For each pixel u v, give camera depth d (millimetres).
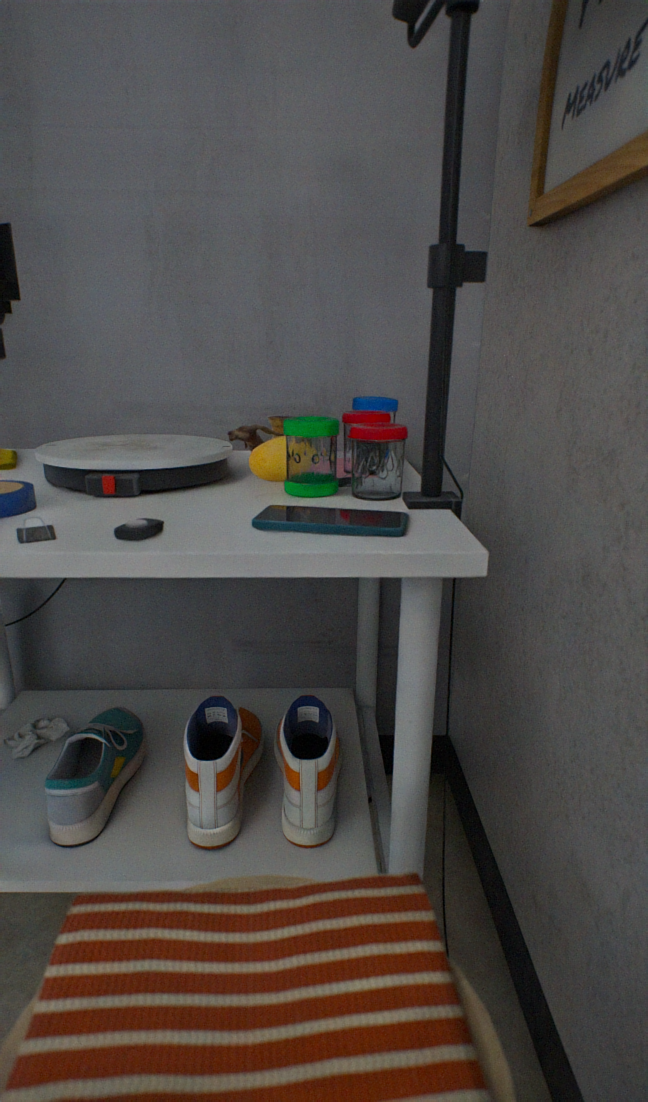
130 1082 365
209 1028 397
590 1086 724
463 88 639
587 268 725
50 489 856
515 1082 849
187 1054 382
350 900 485
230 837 903
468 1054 377
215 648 1355
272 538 643
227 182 1081
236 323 1152
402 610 668
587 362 727
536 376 888
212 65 1029
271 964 440
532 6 914
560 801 805
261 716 1219
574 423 762
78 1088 362
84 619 1330
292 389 1188
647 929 595
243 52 1024
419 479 935
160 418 1202
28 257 1114
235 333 1157
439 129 1060
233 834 908
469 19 623
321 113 1051
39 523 692
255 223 1101
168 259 1118
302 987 422
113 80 1034
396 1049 381
